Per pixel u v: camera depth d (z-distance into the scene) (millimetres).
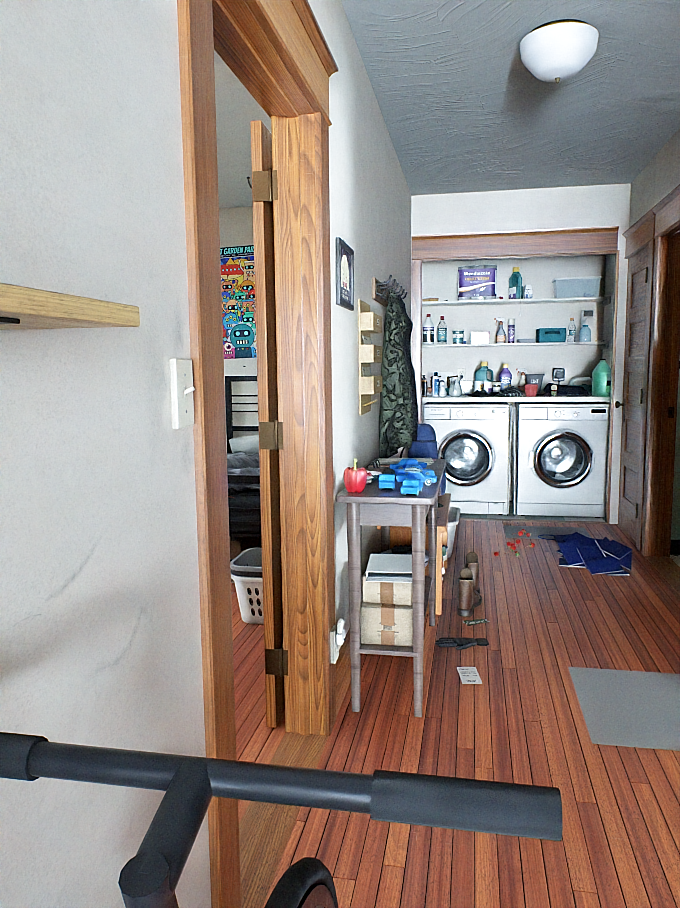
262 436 2274
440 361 6410
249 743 2325
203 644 1271
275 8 1617
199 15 1180
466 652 3040
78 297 556
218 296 1283
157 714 1095
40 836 799
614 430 5340
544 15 2627
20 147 749
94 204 896
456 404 5705
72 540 856
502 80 3225
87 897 899
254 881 1694
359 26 2695
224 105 3492
